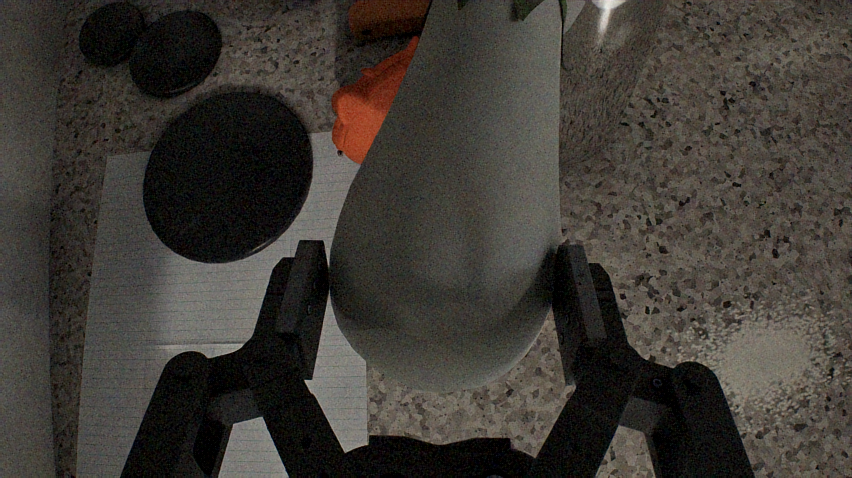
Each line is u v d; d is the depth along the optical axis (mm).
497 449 117
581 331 139
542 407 327
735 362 319
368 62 407
